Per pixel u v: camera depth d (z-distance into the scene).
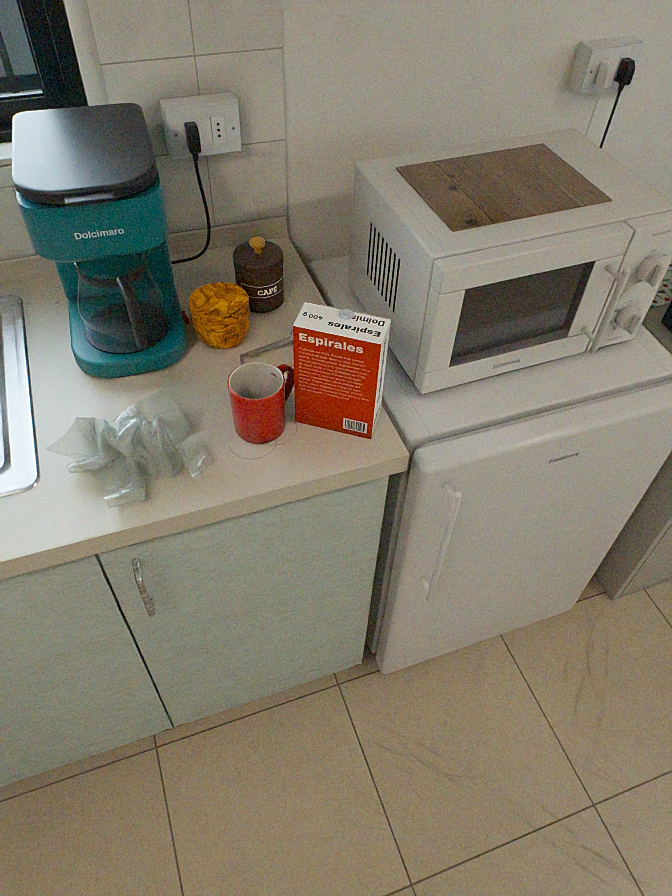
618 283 1.043
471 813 1.501
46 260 1.216
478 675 1.707
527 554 1.413
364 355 0.888
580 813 1.509
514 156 1.157
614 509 1.399
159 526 0.910
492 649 1.754
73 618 1.044
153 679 1.293
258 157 1.223
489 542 1.307
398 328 1.139
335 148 1.270
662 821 1.504
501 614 1.623
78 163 0.870
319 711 1.634
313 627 1.367
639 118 1.464
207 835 1.454
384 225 1.084
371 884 1.407
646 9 1.283
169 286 1.167
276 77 1.132
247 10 1.045
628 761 1.585
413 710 1.644
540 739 1.610
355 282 1.275
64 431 0.996
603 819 1.503
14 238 1.177
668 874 1.438
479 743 1.599
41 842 1.434
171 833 1.455
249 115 1.162
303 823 1.476
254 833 1.460
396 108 1.254
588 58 1.275
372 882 1.409
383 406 1.151
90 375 1.075
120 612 1.081
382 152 1.310
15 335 1.126
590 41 1.283
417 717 1.634
